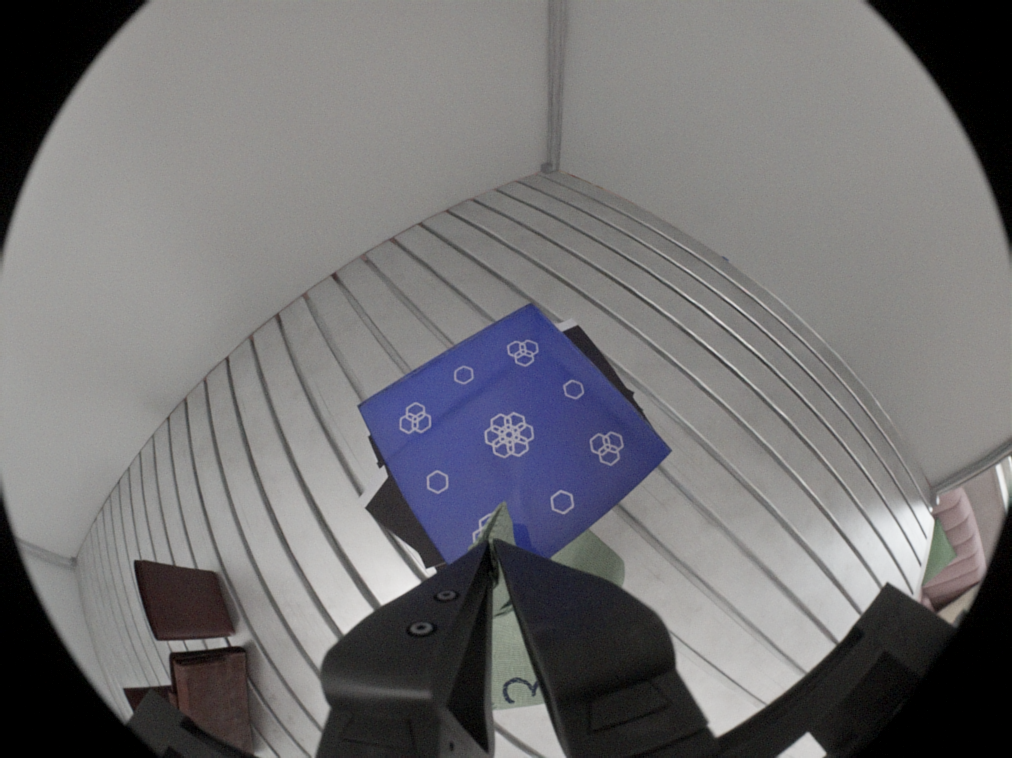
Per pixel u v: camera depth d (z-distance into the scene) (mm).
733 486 247
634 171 452
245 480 264
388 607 52
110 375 190
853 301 257
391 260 429
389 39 218
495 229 455
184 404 318
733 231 381
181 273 236
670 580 210
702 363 320
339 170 323
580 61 347
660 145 378
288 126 231
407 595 58
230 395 322
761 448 263
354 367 335
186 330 281
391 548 237
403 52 244
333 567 224
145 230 164
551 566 68
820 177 209
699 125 304
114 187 98
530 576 64
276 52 147
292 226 329
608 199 505
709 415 288
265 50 136
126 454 246
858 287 239
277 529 244
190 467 266
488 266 410
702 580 207
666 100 310
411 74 277
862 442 242
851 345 288
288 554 230
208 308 295
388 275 412
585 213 486
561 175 559
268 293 362
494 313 365
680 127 329
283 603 199
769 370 311
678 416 291
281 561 222
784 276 347
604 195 513
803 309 344
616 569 213
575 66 361
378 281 407
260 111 191
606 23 258
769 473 247
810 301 326
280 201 293
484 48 297
